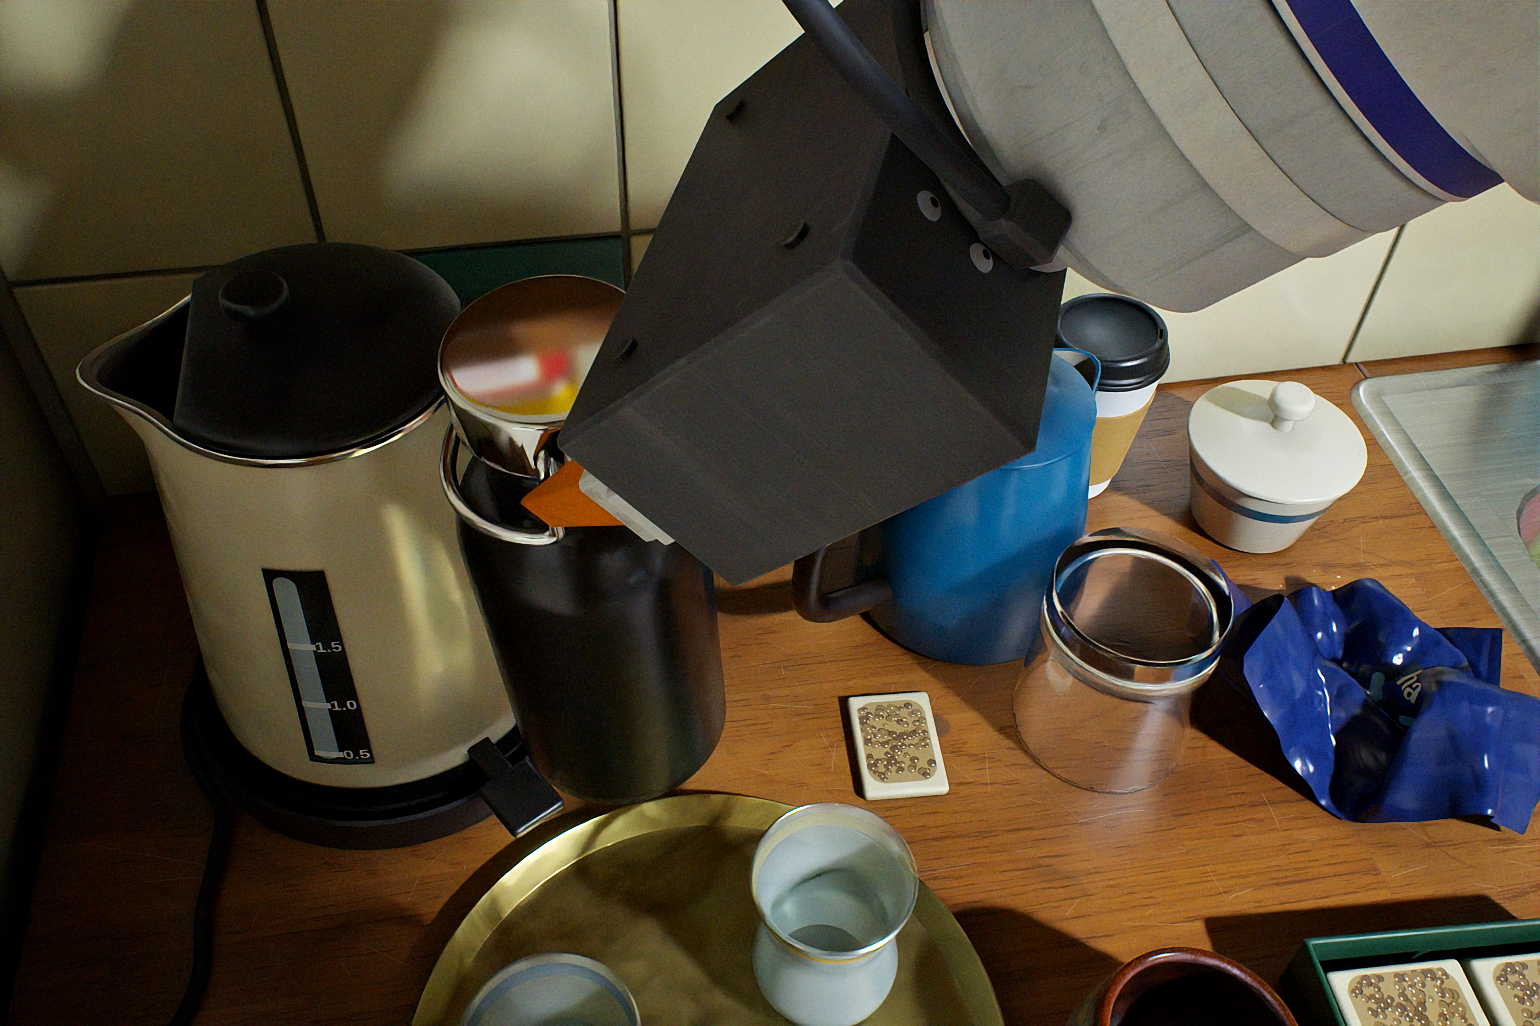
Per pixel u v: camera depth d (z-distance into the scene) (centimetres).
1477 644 68.5
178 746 65.3
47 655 68.8
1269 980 58.9
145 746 65.3
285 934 59.2
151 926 59.3
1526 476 79.3
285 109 61.6
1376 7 19.6
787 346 25.2
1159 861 62.5
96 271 65.4
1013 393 25.7
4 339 68.1
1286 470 70.3
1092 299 72.6
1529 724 62.5
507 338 36.5
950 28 23.5
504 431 34.8
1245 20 20.5
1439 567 74.9
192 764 63.8
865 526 28.4
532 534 37.3
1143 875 62.1
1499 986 55.7
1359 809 63.7
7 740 63.0
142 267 65.7
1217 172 22.1
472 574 40.4
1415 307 83.1
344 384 49.7
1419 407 83.1
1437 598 73.4
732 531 29.6
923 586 66.7
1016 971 58.9
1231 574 74.1
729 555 30.2
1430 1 19.3
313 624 53.5
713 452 27.8
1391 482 79.1
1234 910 61.0
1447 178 21.9
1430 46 19.7
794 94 31.7
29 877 63.7
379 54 60.2
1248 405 73.1
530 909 59.9
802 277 24.3
